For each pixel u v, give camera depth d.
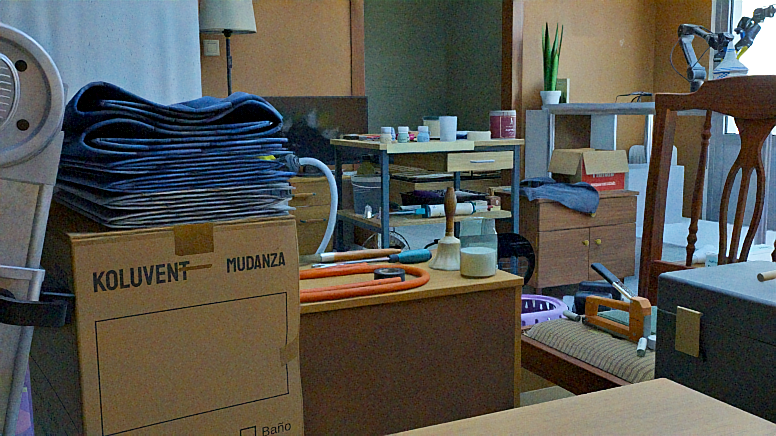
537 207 3.395
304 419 1.281
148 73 3.183
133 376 0.906
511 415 0.347
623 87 5.437
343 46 4.518
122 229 0.893
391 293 1.321
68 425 0.966
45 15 3.011
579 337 1.476
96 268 0.868
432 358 1.372
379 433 1.345
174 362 0.932
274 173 1.007
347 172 4.434
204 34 4.173
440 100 8.221
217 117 0.942
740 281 1.022
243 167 0.979
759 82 1.540
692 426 0.333
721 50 4.089
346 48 4.527
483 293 1.402
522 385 2.020
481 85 7.605
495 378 1.436
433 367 1.376
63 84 0.839
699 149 5.204
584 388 1.382
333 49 4.494
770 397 0.922
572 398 0.366
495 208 3.436
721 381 0.987
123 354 0.896
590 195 3.478
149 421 0.923
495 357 1.430
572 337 1.484
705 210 5.231
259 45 4.308
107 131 0.989
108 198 0.885
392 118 8.009
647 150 4.779
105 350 0.884
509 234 2.603
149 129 0.901
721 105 1.622
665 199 1.739
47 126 0.818
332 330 1.283
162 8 3.173
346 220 3.421
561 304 2.487
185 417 0.948
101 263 0.870
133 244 0.887
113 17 3.106
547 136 4.464
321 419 1.294
